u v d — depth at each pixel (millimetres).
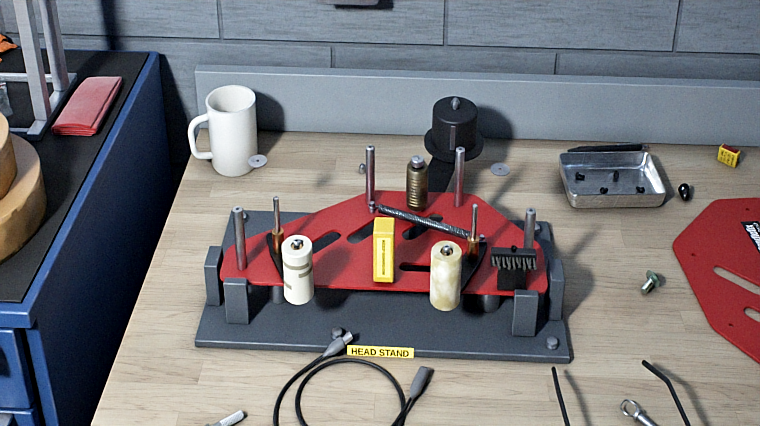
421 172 1264
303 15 1535
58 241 1154
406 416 1088
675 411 1094
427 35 1538
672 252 1327
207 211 1404
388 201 1318
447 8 1515
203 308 1235
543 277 1188
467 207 1306
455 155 1399
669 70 1541
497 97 1532
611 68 1545
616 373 1142
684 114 1525
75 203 1216
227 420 1070
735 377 1136
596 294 1256
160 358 1162
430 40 1542
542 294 1168
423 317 1204
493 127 1557
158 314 1225
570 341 1185
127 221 1413
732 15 1492
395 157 1521
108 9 1551
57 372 1147
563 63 1546
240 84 1549
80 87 1428
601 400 1107
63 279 1160
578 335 1194
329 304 1224
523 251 1148
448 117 1386
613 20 1508
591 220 1386
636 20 1505
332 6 1525
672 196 1434
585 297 1251
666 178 1473
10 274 1099
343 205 1310
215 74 1543
